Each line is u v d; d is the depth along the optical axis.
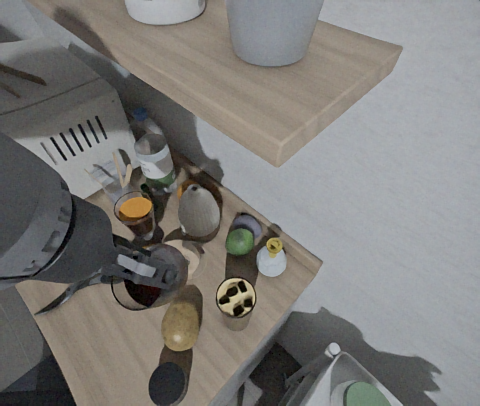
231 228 0.773
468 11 0.268
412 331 0.577
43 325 0.632
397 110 0.345
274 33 0.248
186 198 0.666
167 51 0.301
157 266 0.276
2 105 0.656
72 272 0.236
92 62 0.977
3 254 0.170
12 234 0.169
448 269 0.428
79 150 0.720
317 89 0.256
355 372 0.638
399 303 0.554
